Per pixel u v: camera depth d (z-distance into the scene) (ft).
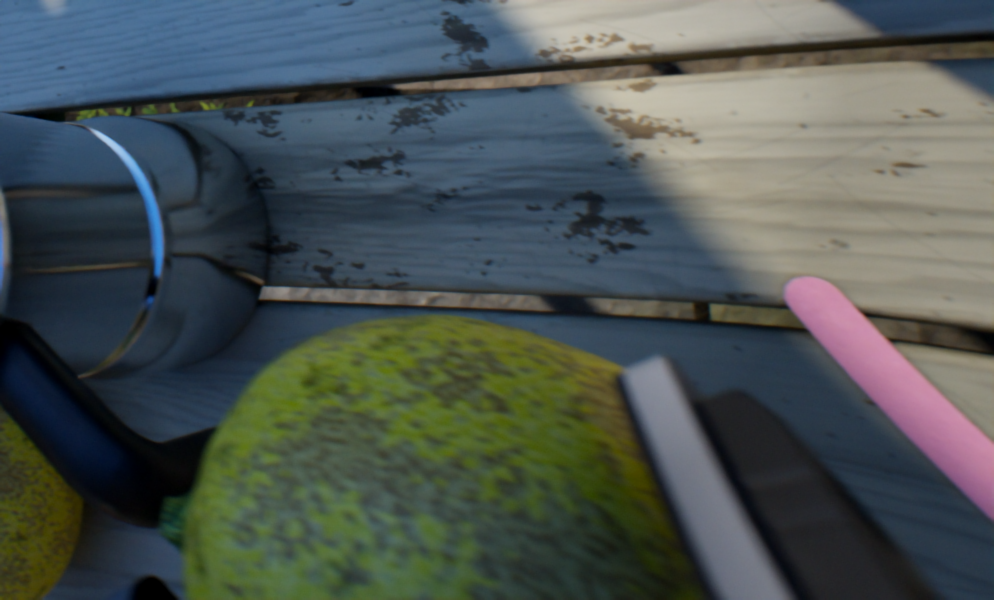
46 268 0.836
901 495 0.923
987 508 0.901
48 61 1.470
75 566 1.304
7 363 0.787
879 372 0.932
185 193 1.095
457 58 1.159
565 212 1.073
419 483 0.398
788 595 0.300
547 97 1.102
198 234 1.085
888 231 0.945
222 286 1.120
